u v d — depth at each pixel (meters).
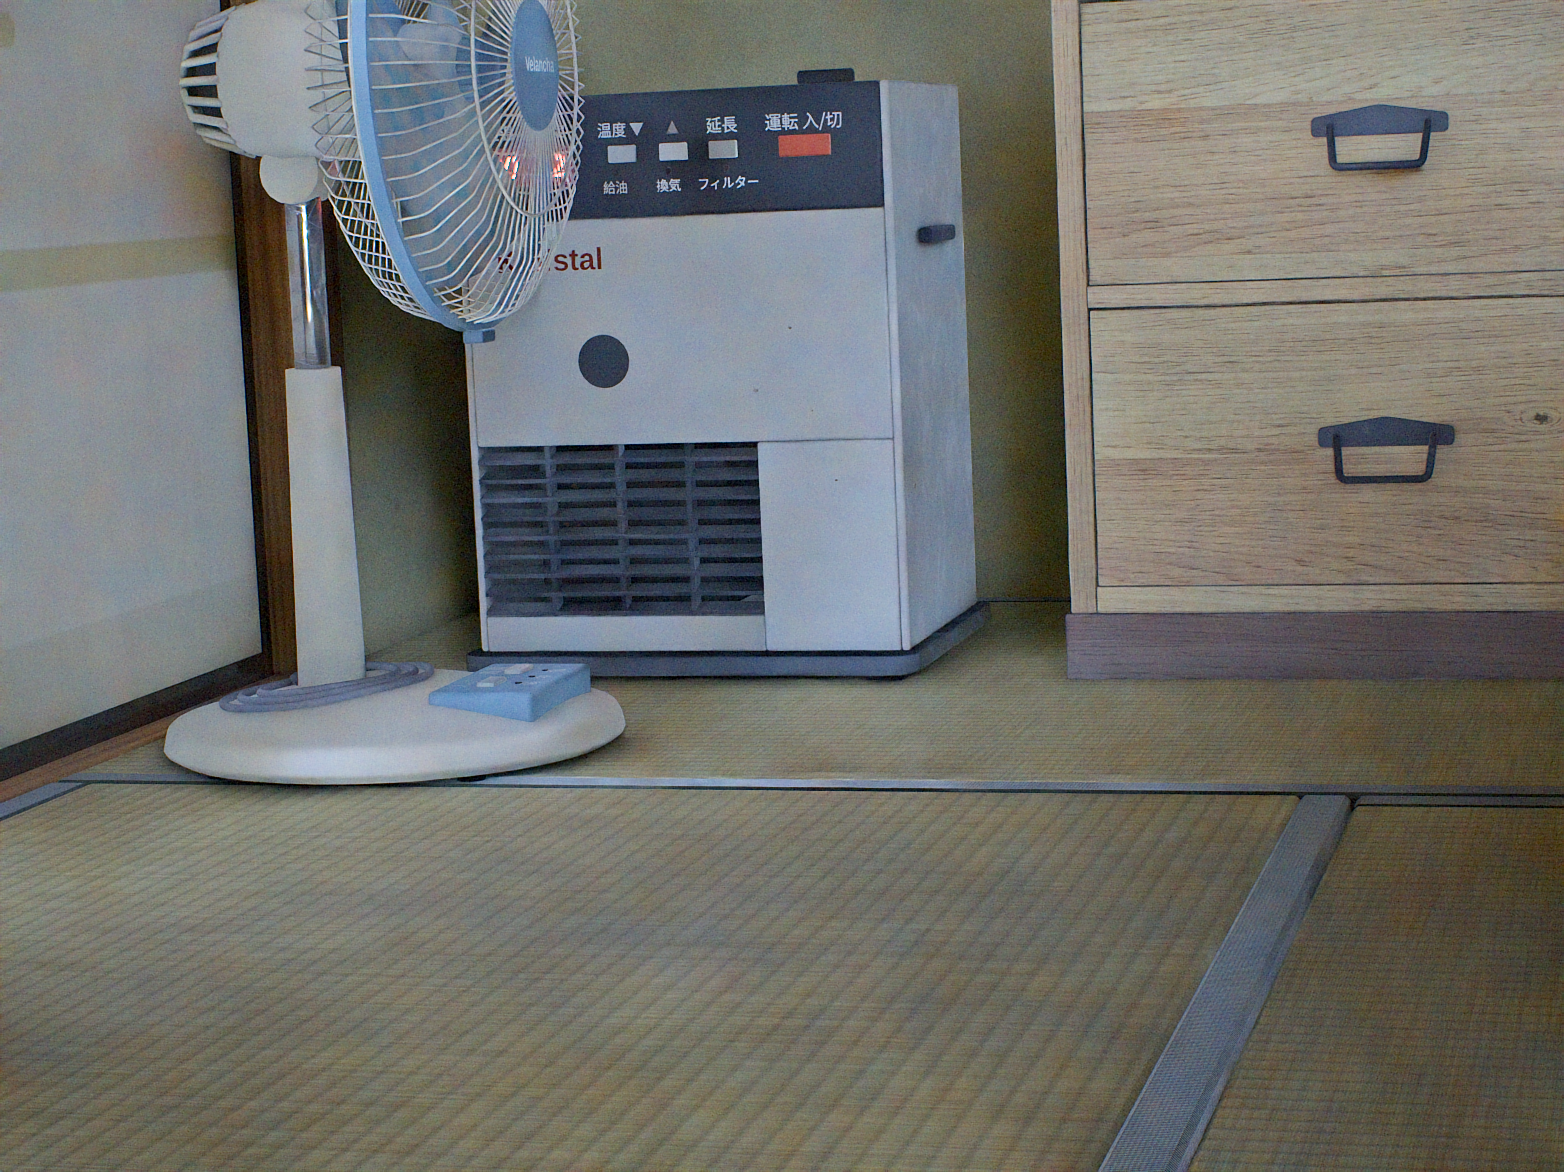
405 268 2.100
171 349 2.500
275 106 2.181
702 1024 1.519
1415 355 2.375
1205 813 1.952
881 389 2.484
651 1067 1.450
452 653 2.757
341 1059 1.486
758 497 2.524
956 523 2.673
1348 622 2.411
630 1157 1.318
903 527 2.495
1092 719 2.295
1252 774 2.067
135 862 1.947
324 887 1.854
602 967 1.638
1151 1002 1.523
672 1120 1.367
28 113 2.285
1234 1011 1.499
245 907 1.811
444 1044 1.504
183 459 2.519
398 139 2.110
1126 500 2.448
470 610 3.020
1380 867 1.785
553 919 1.749
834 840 1.922
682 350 2.523
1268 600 2.429
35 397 2.291
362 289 2.776
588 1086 1.424
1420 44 2.344
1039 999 1.537
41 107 2.303
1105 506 2.453
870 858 1.867
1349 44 2.358
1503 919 1.654
